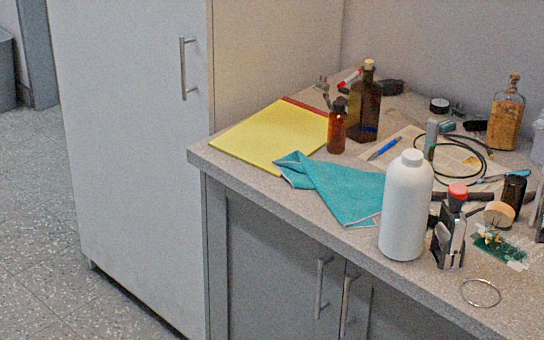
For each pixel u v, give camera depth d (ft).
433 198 5.564
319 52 7.165
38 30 11.857
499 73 6.284
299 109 6.582
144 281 8.382
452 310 4.737
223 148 6.057
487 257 5.092
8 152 11.461
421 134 6.303
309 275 5.880
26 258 9.538
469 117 6.584
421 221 4.881
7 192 10.647
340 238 5.223
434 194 5.559
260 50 6.555
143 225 7.920
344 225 5.291
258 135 6.225
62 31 7.575
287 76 6.960
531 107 6.197
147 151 7.313
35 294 9.025
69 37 7.524
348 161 5.991
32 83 12.236
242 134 6.232
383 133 6.341
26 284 9.159
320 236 5.355
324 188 5.593
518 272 4.978
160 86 6.749
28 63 12.179
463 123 6.443
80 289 9.109
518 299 4.773
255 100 6.767
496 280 4.911
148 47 6.651
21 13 11.608
